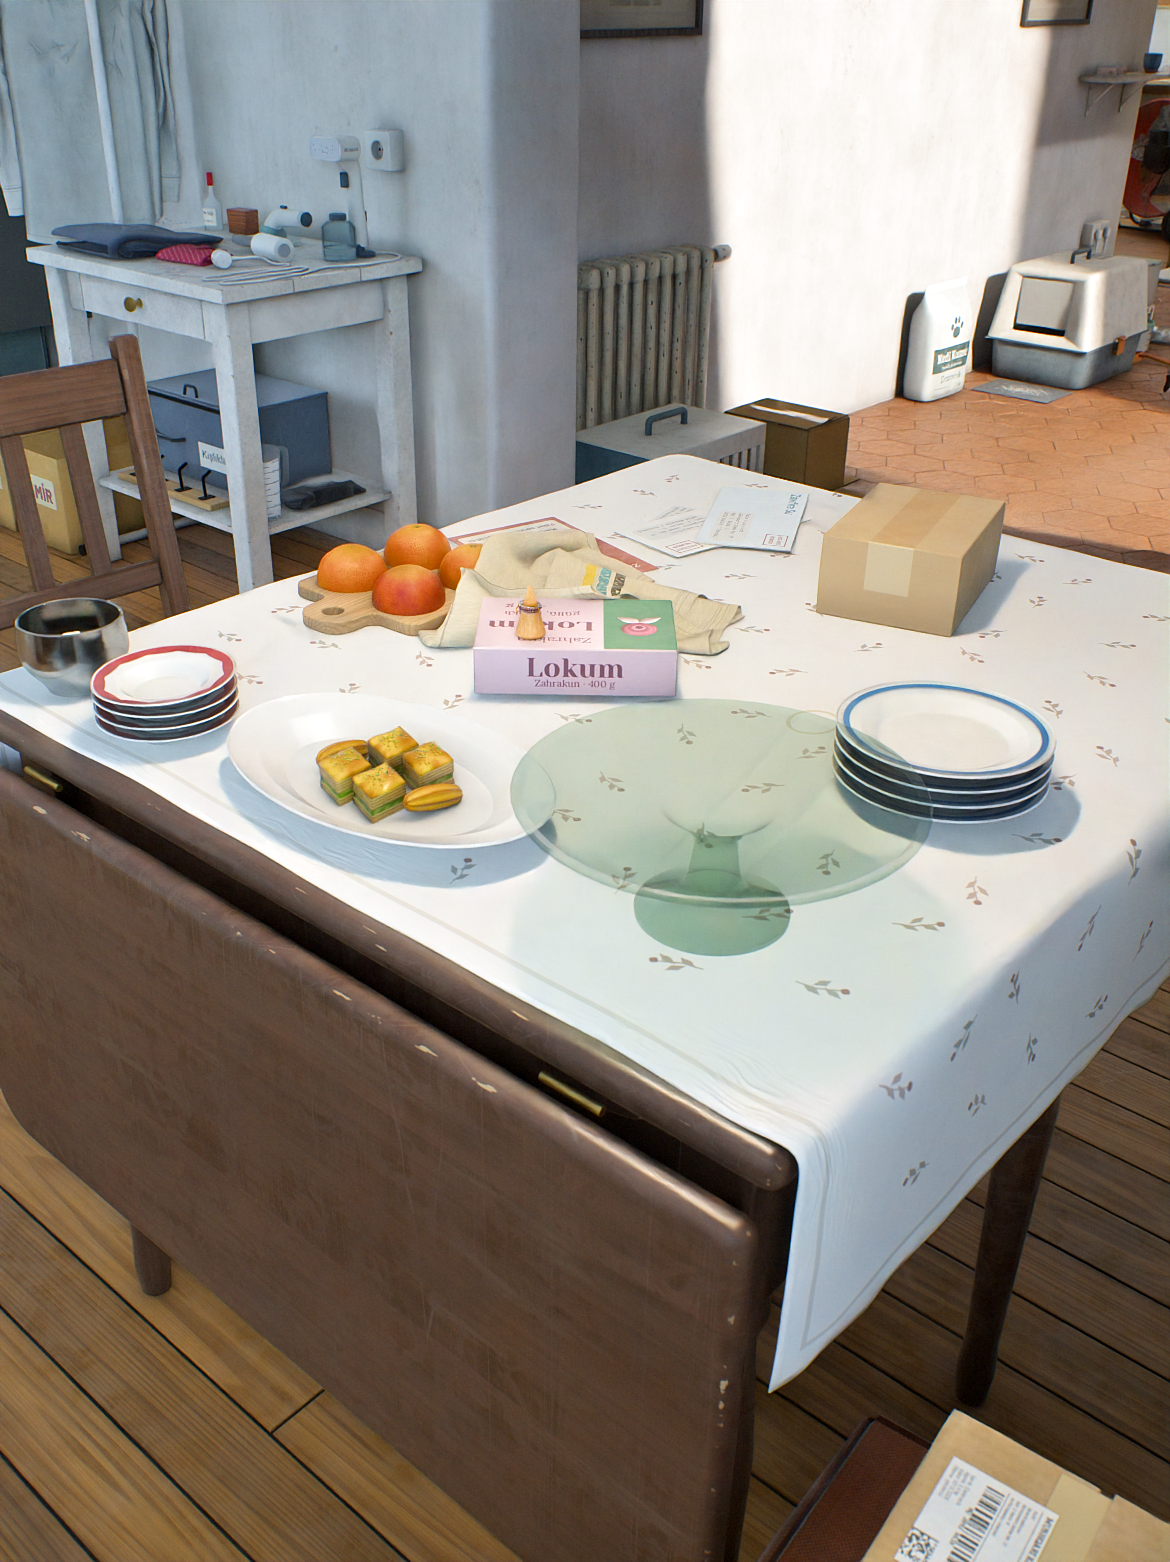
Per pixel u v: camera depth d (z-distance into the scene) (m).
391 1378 1.131
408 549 1.563
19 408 1.775
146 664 1.264
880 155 4.768
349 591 1.509
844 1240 0.893
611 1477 0.968
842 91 4.498
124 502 3.863
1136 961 1.197
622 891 1.048
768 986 0.951
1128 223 9.334
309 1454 1.496
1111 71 5.570
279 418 3.511
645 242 4.037
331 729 1.236
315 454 3.629
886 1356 1.611
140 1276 1.659
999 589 1.583
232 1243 1.242
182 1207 1.286
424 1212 1.012
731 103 4.121
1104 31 5.652
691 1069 0.876
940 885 1.060
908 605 1.466
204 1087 1.175
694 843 1.107
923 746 1.150
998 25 5.056
